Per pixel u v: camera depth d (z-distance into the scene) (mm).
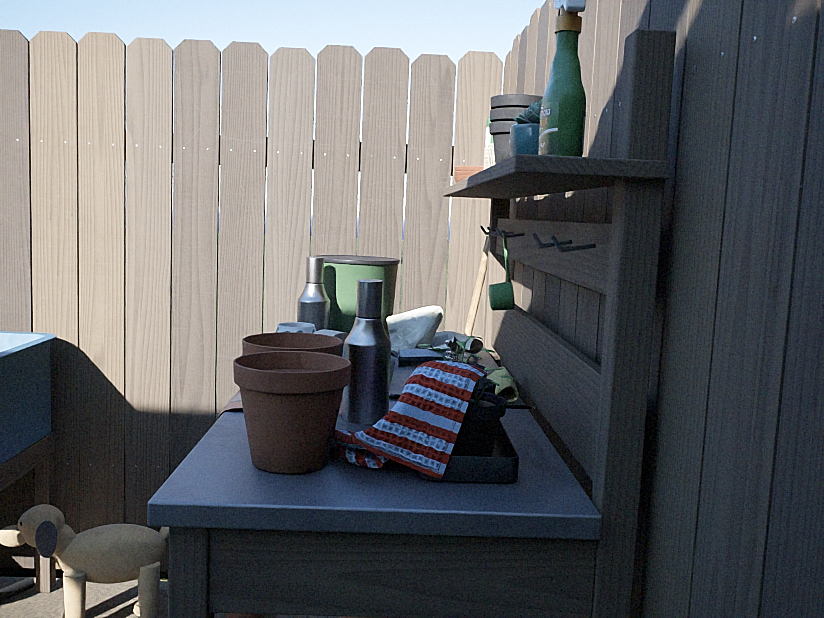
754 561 684
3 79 2400
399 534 931
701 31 852
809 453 602
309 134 2444
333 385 996
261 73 2419
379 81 2432
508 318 1803
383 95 2437
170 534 918
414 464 999
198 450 1091
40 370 2357
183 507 899
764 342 681
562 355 1234
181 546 920
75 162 2434
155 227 2464
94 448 2540
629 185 886
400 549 933
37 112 2414
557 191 1374
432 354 1806
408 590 939
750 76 729
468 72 2436
